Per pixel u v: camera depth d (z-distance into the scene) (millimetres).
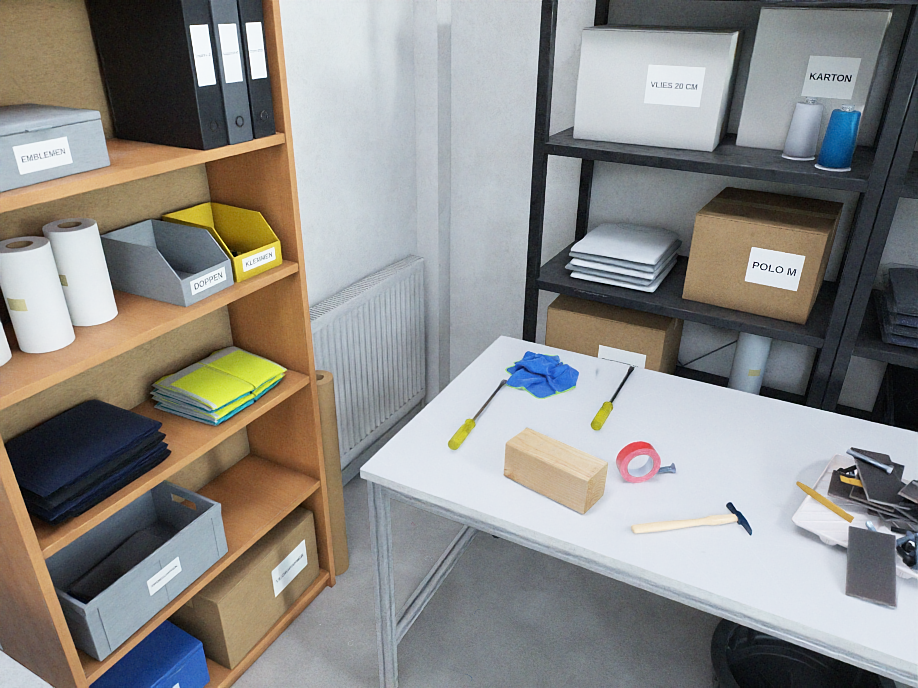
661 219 2420
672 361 2415
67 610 1480
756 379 2243
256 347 1984
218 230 1834
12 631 1521
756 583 1287
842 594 1266
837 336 1824
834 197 2135
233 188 1777
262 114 1559
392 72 2430
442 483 1537
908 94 1548
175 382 1738
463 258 2882
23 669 1137
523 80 2461
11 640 1550
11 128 1133
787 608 1236
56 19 1388
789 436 1714
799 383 2414
